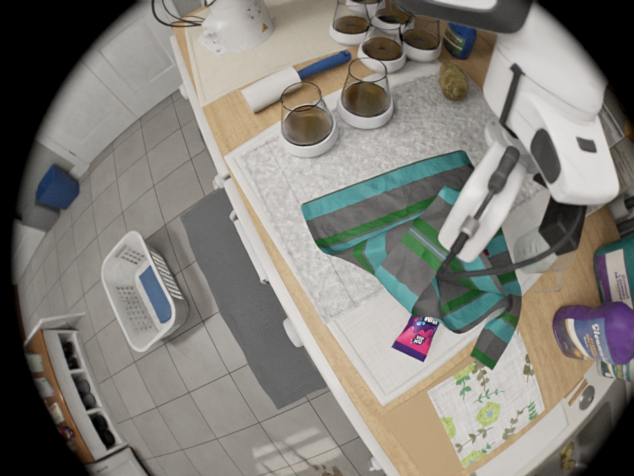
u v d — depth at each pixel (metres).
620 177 0.305
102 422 1.271
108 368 1.456
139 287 1.527
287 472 1.341
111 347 1.478
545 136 0.127
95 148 1.626
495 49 0.136
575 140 0.119
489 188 0.163
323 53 0.532
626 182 0.297
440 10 0.111
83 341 1.489
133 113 1.642
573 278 0.441
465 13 0.102
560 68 0.096
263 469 1.346
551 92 0.112
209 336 1.475
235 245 1.537
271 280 0.505
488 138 0.203
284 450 1.365
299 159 0.486
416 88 0.504
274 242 0.470
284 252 0.467
